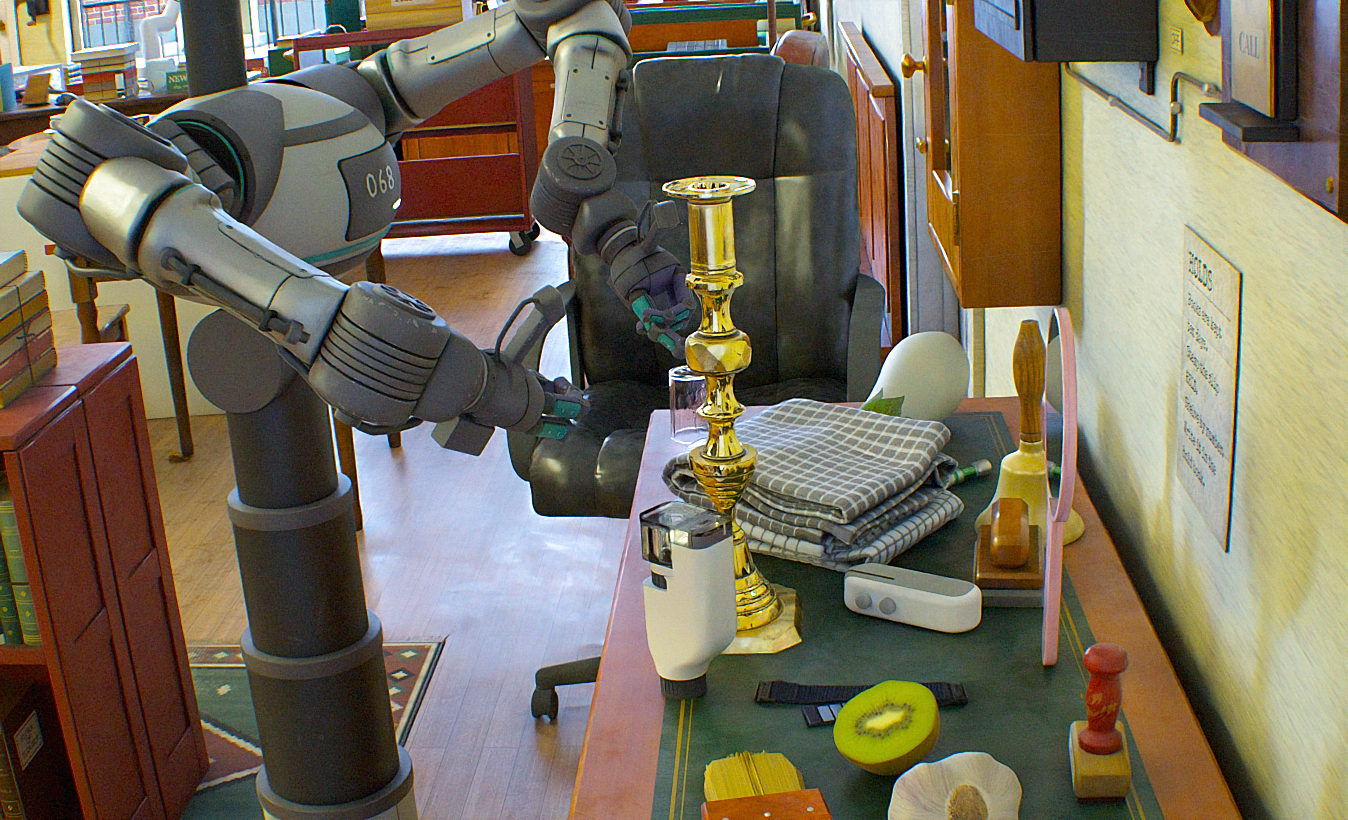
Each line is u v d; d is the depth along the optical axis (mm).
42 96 6410
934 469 1190
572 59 1367
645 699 997
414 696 2976
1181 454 1040
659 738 950
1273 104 696
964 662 1013
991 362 2047
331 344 863
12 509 2139
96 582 2335
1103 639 1028
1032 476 1171
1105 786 838
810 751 923
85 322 3620
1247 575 891
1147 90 1067
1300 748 786
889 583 1073
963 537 1200
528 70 6435
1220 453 939
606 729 964
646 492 1331
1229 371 912
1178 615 1066
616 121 1351
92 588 2319
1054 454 942
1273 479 835
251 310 865
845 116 2836
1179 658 1063
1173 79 984
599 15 1389
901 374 1389
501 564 3552
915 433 1206
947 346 1417
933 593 1053
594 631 3209
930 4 1665
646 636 1080
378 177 1322
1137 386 1180
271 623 1441
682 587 955
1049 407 977
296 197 1262
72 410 2263
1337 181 646
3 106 6350
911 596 1058
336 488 1450
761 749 929
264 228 1257
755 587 1067
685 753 930
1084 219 1360
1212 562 972
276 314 866
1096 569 1130
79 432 2286
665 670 988
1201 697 1001
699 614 953
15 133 6363
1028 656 1013
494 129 6593
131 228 875
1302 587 786
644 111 2865
